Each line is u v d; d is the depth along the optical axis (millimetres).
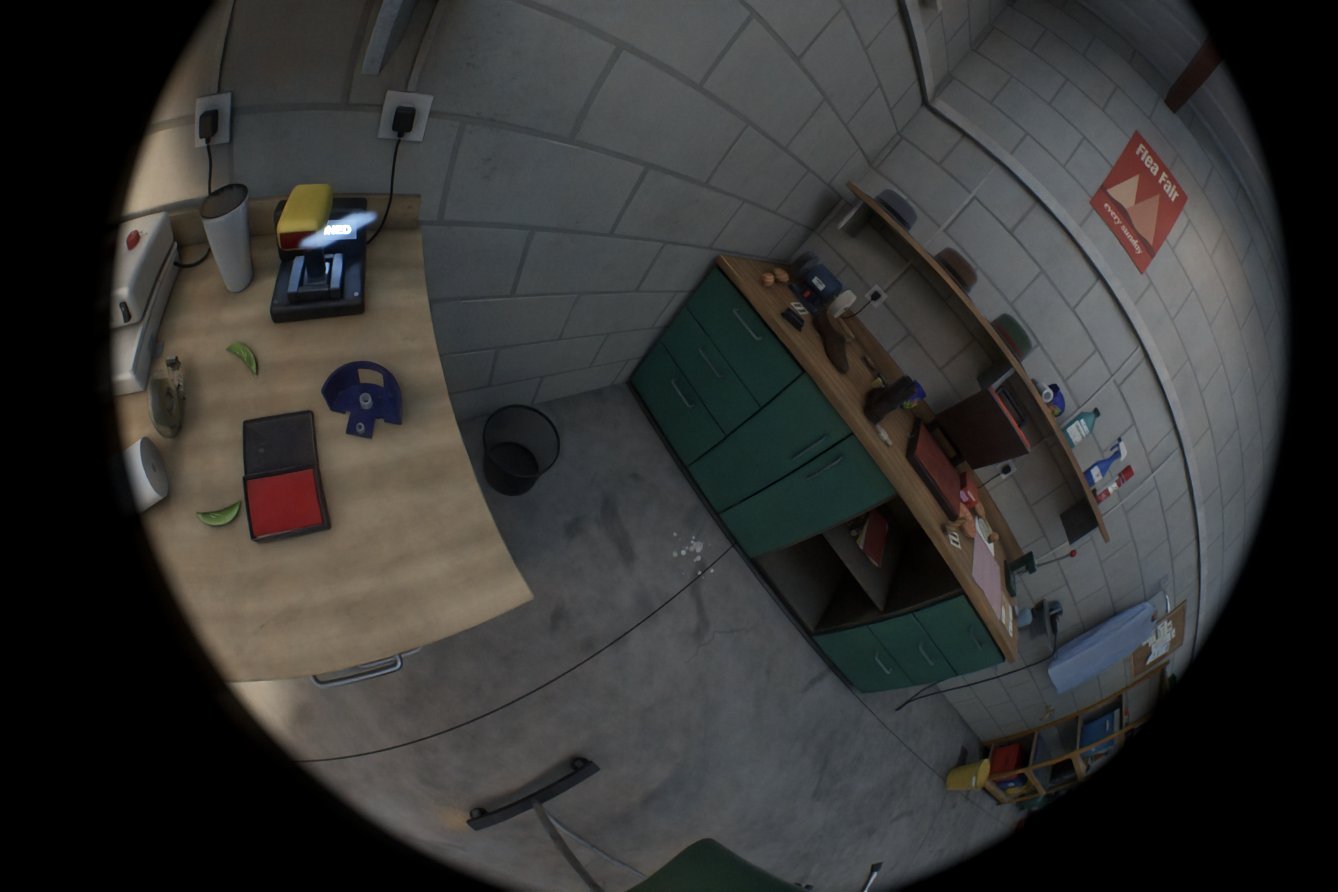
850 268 1579
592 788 380
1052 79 736
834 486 1074
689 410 1467
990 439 984
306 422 214
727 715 791
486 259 698
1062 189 862
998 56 884
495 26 333
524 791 276
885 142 1318
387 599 176
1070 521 807
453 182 507
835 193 1464
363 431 263
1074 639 572
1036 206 964
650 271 1146
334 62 193
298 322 259
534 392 1306
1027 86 840
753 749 684
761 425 1245
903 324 1442
